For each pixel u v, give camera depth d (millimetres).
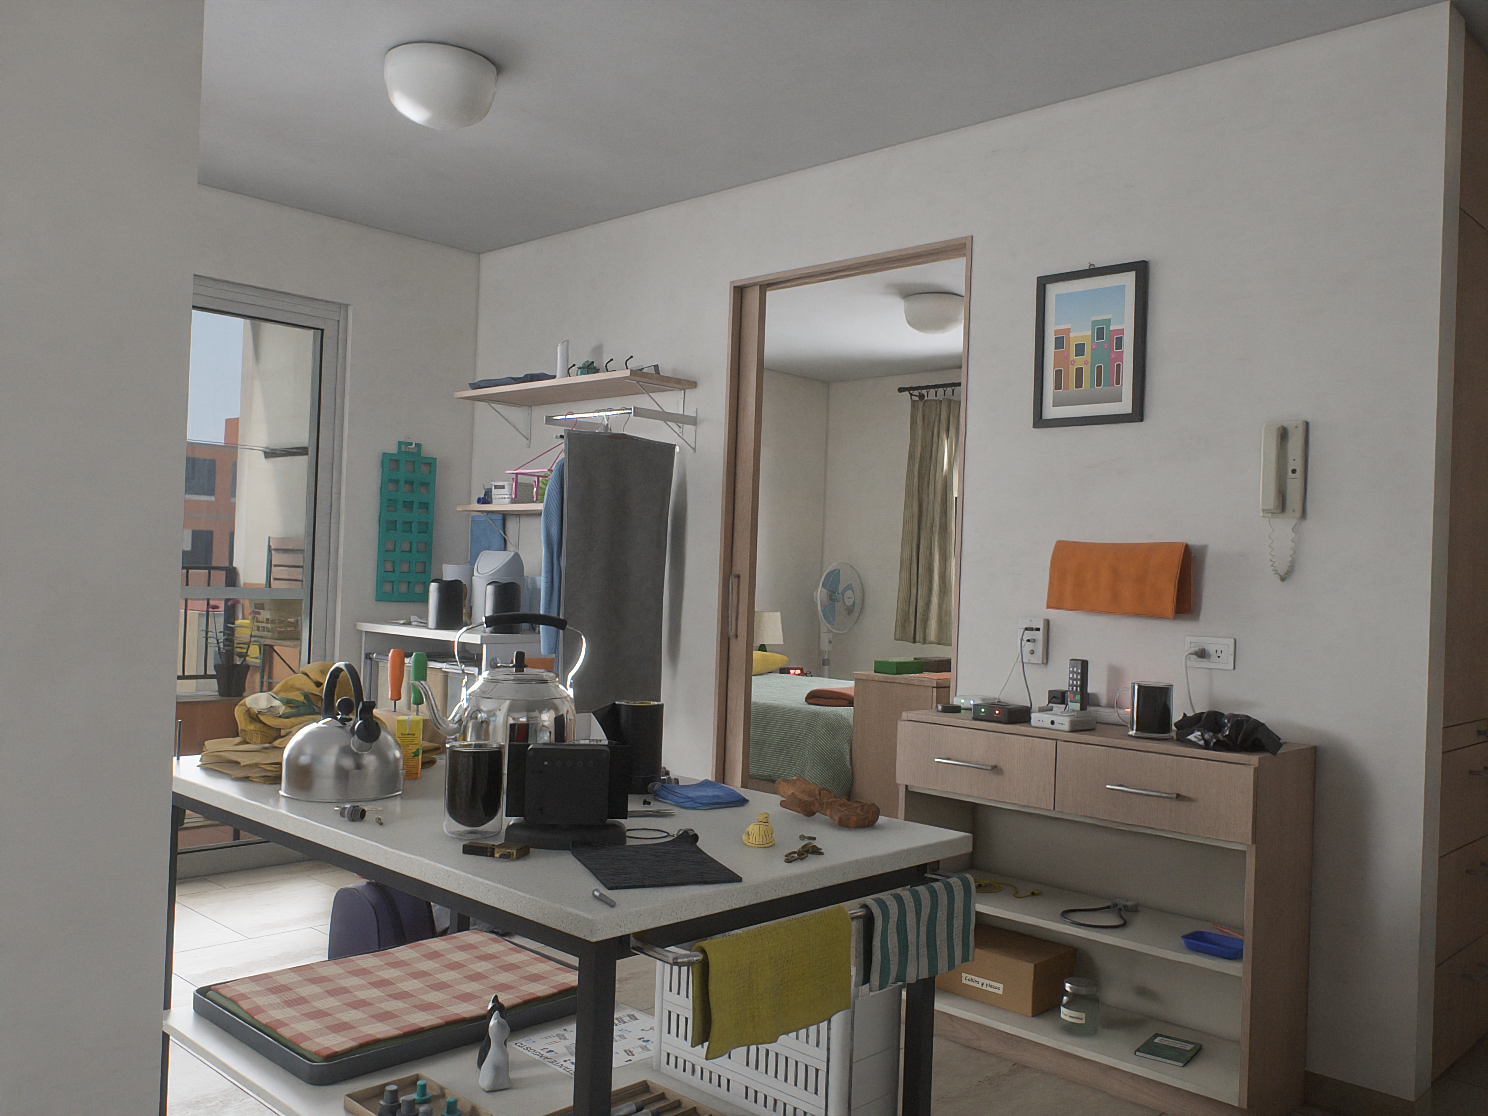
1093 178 3231
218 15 2965
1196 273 3032
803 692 6108
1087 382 3213
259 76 3332
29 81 1114
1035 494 3319
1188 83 3062
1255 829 2565
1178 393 3054
